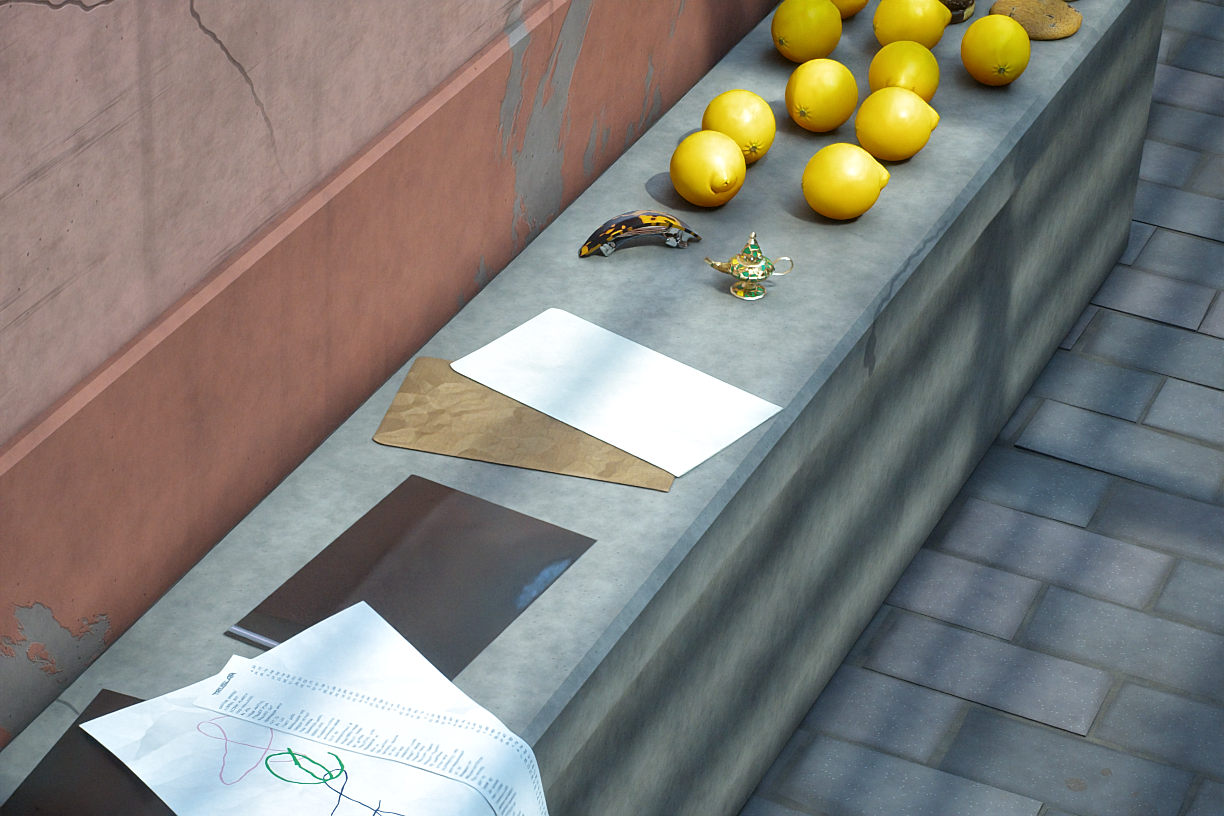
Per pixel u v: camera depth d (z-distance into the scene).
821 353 2.393
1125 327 3.320
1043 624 2.853
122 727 1.950
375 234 2.257
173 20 1.931
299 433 2.228
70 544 1.962
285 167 2.124
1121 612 2.875
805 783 2.639
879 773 2.654
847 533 2.672
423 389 2.316
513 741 1.967
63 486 1.934
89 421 1.942
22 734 1.949
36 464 1.896
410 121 2.271
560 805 2.156
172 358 2.021
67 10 1.815
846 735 2.701
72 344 1.922
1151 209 3.547
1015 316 3.040
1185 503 3.038
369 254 2.257
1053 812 2.624
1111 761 2.686
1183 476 3.078
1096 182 3.217
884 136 2.634
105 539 2.002
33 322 1.872
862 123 2.646
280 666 2.019
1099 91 3.117
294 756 1.940
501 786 1.940
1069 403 3.187
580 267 2.486
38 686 1.972
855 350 2.429
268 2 2.039
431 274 2.369
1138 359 3.264
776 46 2.811
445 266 2.389
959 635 2.832
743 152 2.618
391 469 2.225
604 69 2.585
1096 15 2.946
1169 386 3.221
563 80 2.509
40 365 1.893
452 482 2.215
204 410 2.082
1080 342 3.294
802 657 2.644
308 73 2.119
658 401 2.317
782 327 2.423
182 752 1.929
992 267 2.899
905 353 2.691
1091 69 2.922
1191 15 4.005
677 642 2.306
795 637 2.606
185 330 2.027
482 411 2.295
